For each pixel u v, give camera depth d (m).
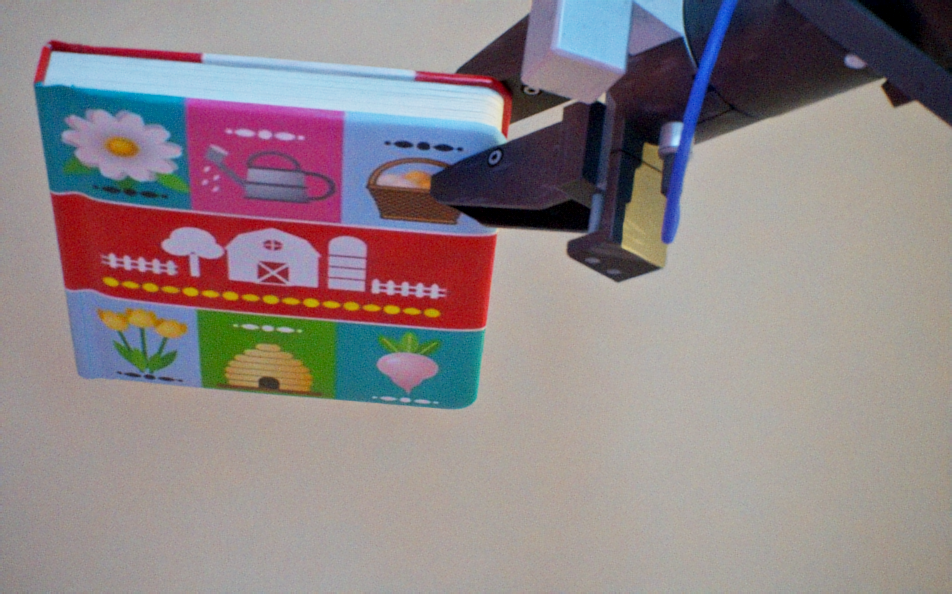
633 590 1.057
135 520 1.058
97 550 1.052
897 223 1.133
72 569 1.048
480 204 0.834
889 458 1.087
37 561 1.049
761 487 1.079
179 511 1.061
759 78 0.757
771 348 1.105
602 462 1.080
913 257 1.127
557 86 0.743
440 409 1.086
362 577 1.053
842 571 1.065
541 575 1.058
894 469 1.085
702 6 0.763
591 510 1.070
